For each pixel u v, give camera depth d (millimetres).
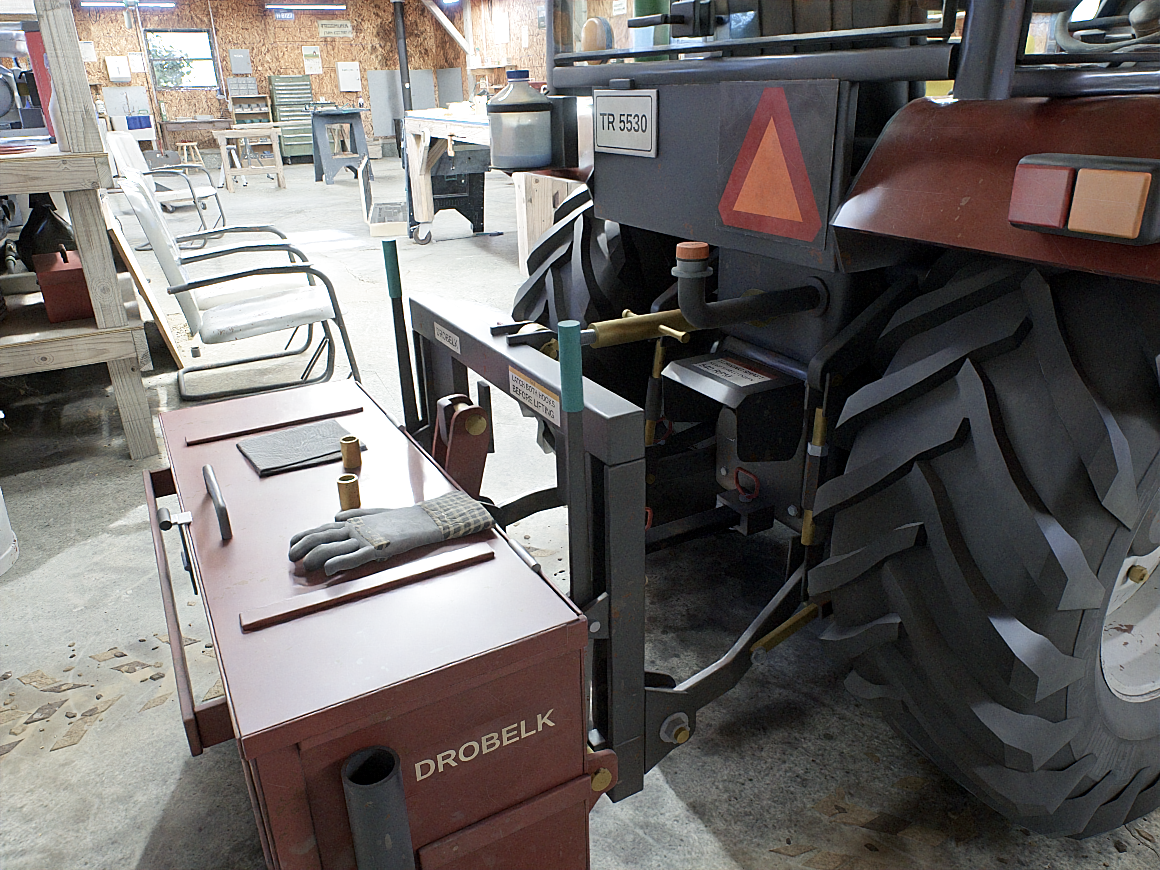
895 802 1428
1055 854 1326
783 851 1341
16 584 2142
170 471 1458
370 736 856
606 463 1019
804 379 1512
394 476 1274
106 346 2686
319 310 2968
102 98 12792
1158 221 759
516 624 917
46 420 3225
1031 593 979
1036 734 1051
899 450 1090
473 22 13313
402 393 1623
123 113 12981
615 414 1002
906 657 1155
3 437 3074
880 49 1007
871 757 1520
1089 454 916
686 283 1291
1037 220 837
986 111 1005
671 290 1718
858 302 1420
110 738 1620
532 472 2679
